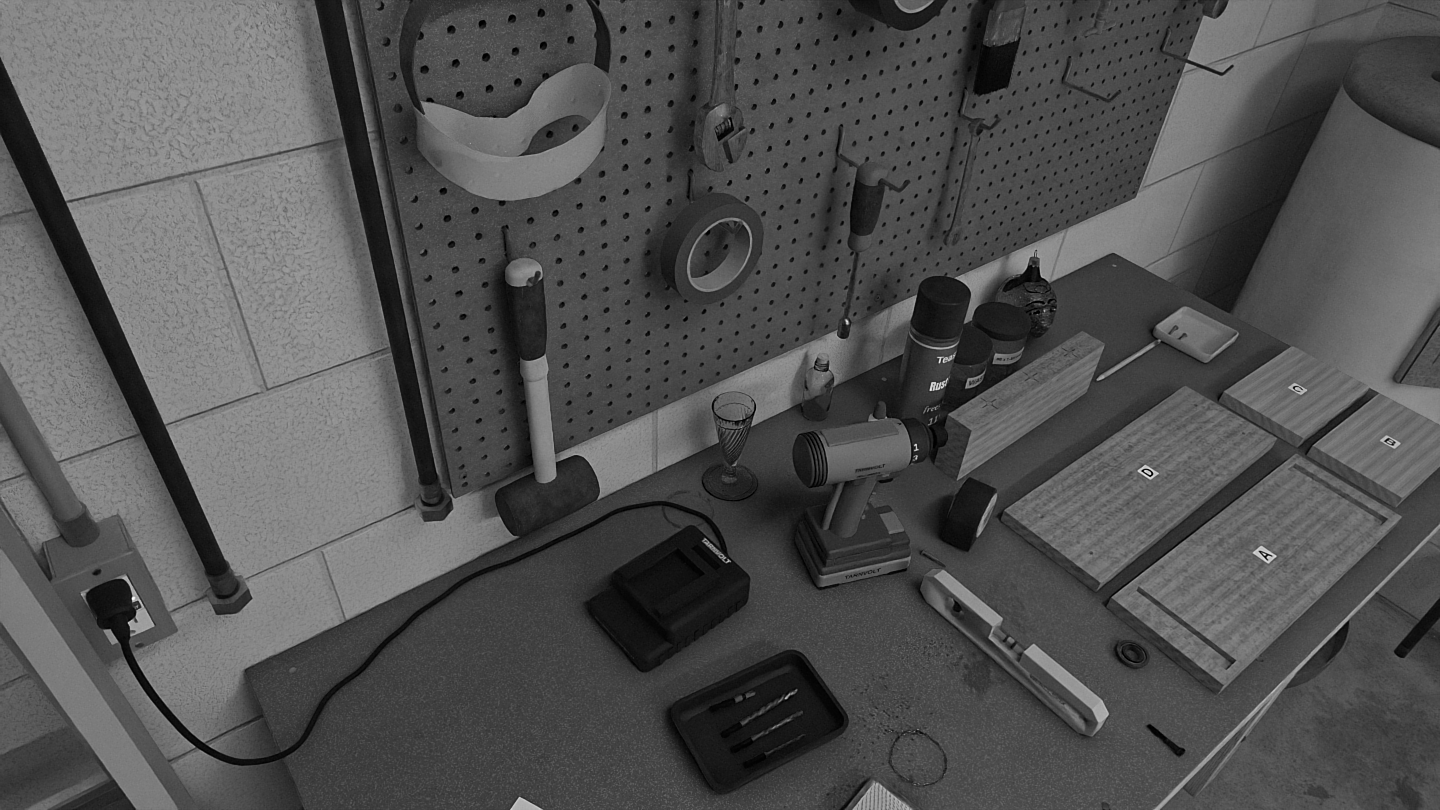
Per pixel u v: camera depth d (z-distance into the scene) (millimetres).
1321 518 1185
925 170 1177
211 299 738
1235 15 1498
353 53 702
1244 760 1939
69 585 739
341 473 910
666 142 899
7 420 675
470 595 1052
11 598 600
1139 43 1321
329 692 946
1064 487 1203
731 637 1027
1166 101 1462
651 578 1020
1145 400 1377
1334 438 1304
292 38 671
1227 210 1927
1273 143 1882
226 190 700
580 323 959
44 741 869
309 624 993
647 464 1200
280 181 721
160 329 727
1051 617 1070
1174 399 1351
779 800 891
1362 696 2070
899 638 1038
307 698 946
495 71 752
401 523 994
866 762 925
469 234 821
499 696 959
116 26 603
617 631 996
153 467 786
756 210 1028
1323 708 2042
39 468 707
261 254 743
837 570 1068
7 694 819
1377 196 1484
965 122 1173
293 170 722
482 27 728
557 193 854
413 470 964
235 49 652
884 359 1417
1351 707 2048
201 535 794
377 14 673
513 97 774
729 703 956
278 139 703
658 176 916
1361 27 1833
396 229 803
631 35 811
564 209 868
